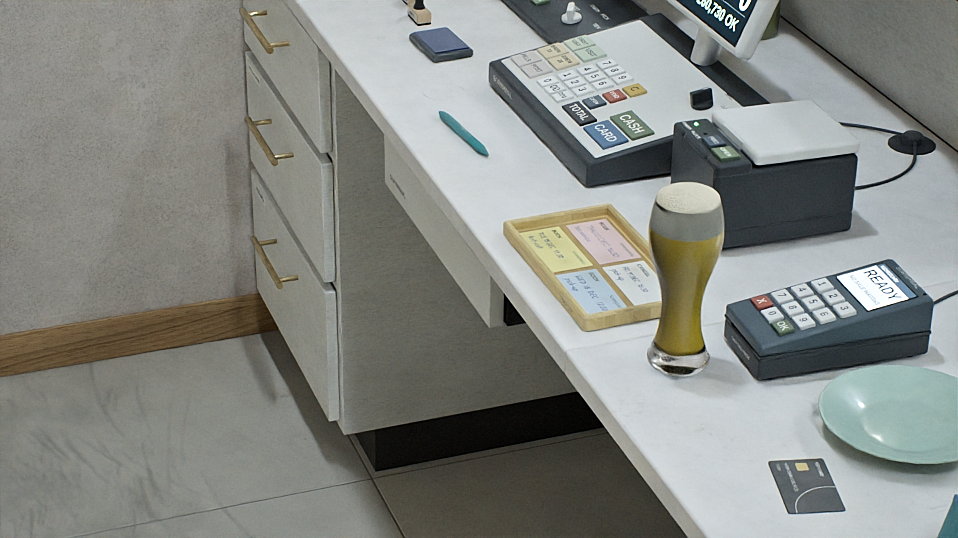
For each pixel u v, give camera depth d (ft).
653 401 6.641
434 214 8.424
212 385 11.393
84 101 10.882
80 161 11.033
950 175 8.125
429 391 10.542
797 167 7.453
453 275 8.305
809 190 7.516
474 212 7.807
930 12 8.354
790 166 7.445
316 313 10.366
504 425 10.810
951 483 6.247
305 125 9.956
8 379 11.430
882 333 6.786
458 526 10.248
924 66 8.464
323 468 10.687
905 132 8.358
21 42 10.613
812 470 6.292
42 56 10.687
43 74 10.734
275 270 11.139
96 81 10.854
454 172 8.110
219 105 11.162
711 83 8.353
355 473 10.649
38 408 11.170
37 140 10.893
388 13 9.590
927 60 8.434
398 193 8.889
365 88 8.829
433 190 8.078
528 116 8.453
